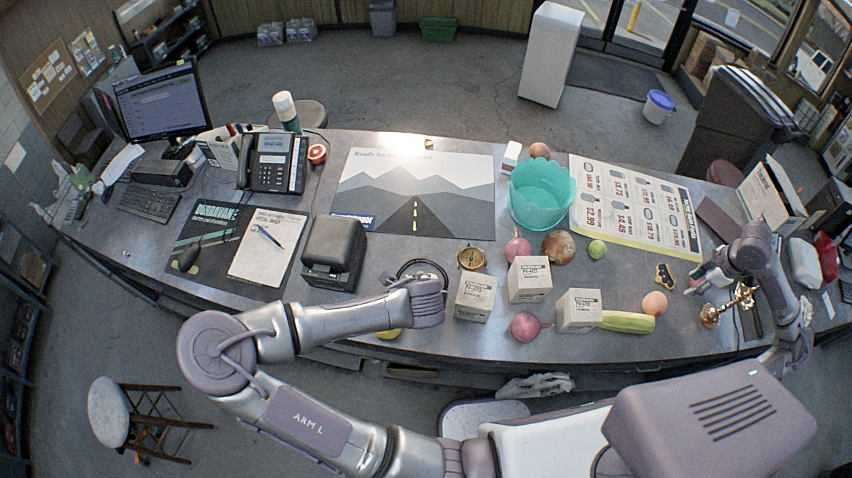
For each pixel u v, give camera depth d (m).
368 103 2.834
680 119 3.026
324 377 1.543
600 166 1.100
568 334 0.766
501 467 0.320
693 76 3.258
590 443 0.311
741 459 0.105
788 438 0.099
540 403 1.503
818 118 2.989
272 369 1.532
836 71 2.195
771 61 2.825
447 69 3.196
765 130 1.300
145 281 1.239
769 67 2.868
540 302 0.814
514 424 0.368
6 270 0.825
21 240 1.164
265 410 0.276
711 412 0.157
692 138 1.987
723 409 0.155
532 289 0.733
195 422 1.156
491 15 3.519
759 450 0.104
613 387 1.450
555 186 0.986
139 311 1.584
